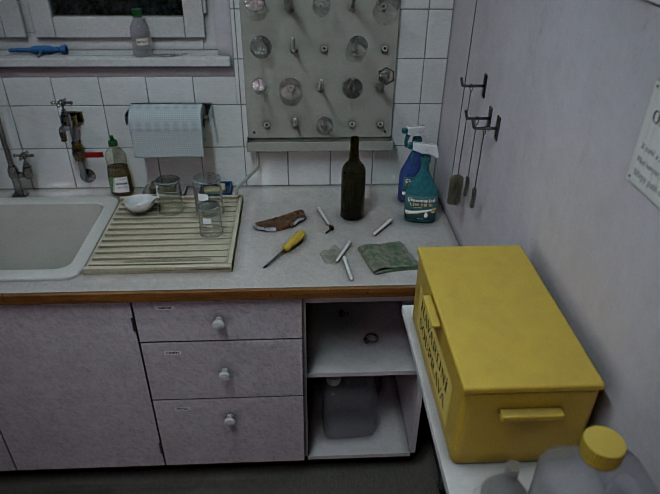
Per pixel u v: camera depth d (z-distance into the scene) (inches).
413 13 72.73
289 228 74.29
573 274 41.67
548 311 41.35
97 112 77.44
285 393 72.90
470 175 66.43
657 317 31.90
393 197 81.79
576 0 40.51
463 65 68.47
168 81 75.72
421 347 48.01
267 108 77.73
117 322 65.59
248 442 77.44
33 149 79.77
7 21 72.84
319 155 82.31
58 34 73.96
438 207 79.45
